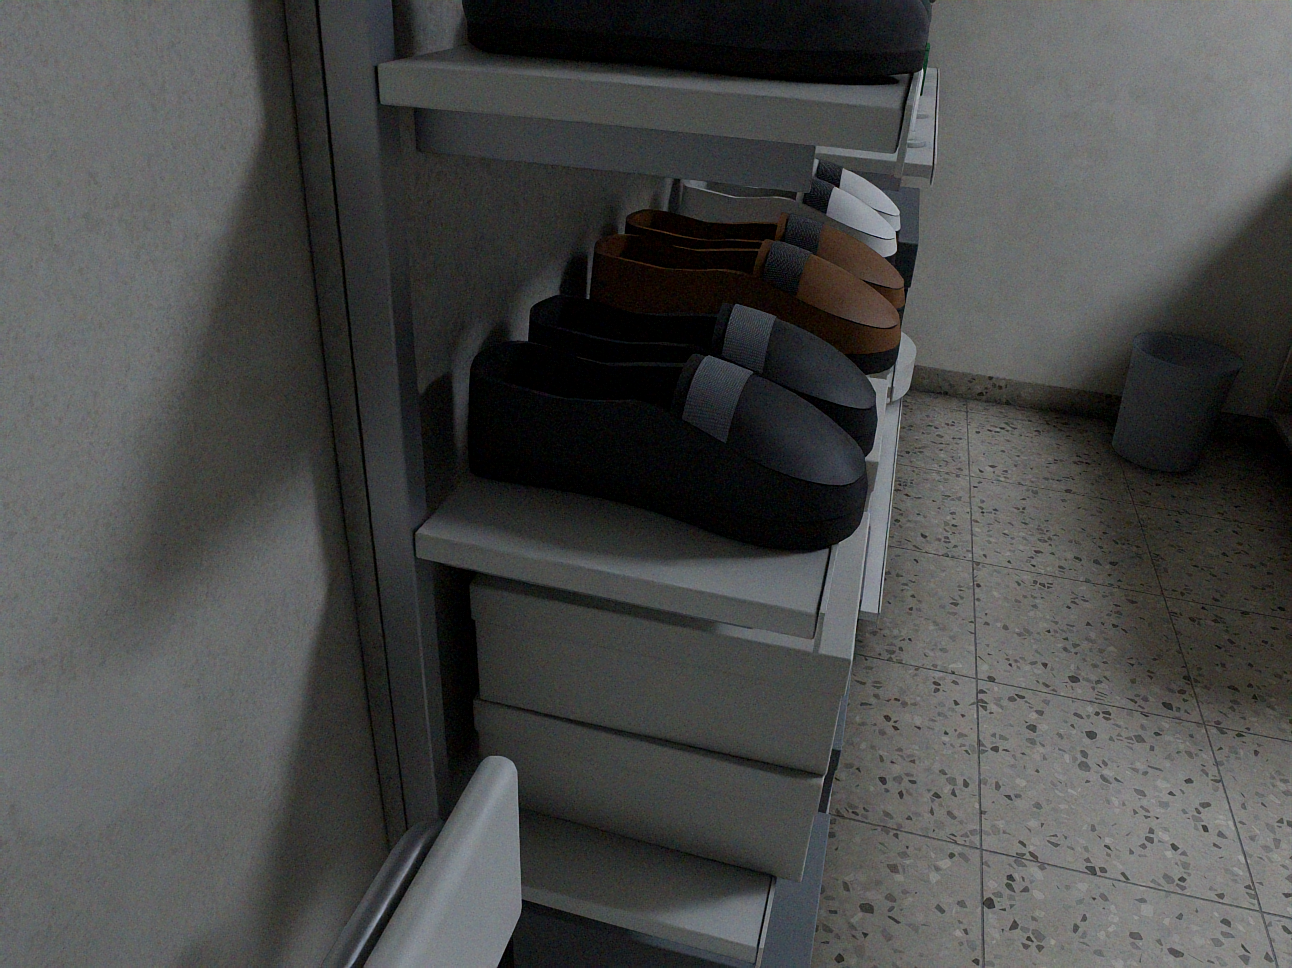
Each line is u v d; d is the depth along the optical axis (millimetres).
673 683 713
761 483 594
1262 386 2597
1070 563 2100
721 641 679
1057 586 2022
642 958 882
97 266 392
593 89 452
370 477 601
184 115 424
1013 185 2535
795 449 596
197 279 452
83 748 431
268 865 607
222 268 468
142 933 493
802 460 594
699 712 720
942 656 1806
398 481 597
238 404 500
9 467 366
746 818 751
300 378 551
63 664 411
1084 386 2735
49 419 382
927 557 2097
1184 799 1517
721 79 475
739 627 684
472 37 536
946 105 2488
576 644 720
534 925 901
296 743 616
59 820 422
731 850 774
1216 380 2343
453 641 798
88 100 371
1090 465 2509
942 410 2762
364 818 734
